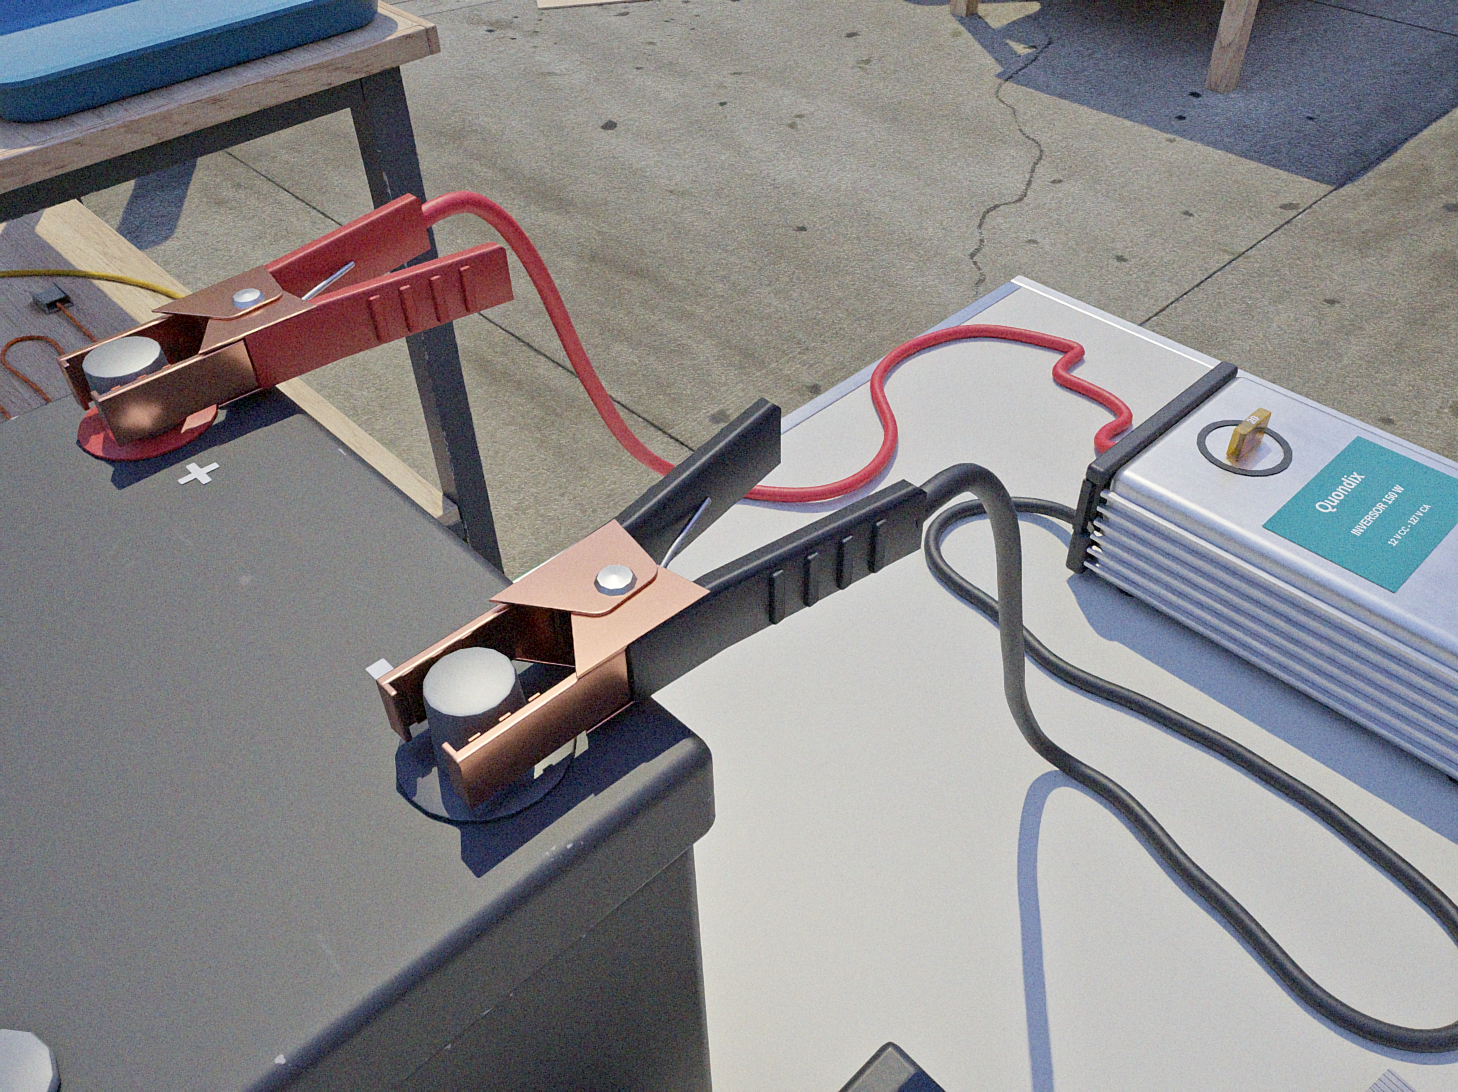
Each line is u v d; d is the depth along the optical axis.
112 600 0.244
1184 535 0.411
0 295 1.568
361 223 0.323
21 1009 0.180
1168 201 2.227
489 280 0.314
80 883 0.196
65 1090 0.171
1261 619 0.408
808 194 2.278
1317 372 1.812
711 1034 0.333
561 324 0.393
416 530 0.258
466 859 0.197
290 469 0.275
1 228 1.707
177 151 0.869
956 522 0.489
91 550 0.256
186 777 0.211
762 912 0.361
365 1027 0.180
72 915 0.191
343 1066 0.180
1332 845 0.374
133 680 0.228
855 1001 0.339
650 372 1.848
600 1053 0.248
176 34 0.828
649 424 1.760
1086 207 2.217
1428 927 0.353
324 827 0.203
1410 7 2.952
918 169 2.347
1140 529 0.424
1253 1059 0.325
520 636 0.222
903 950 0.351
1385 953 0.347
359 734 0.217
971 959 0.348
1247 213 2.187
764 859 0.374
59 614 0.242
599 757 0.212
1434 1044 0.321
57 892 0.194
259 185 2.355
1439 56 2.717
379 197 1.019
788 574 0.224
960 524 0.488
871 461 0.509
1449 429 1.702
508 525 1.591
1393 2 2.980
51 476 0.275
